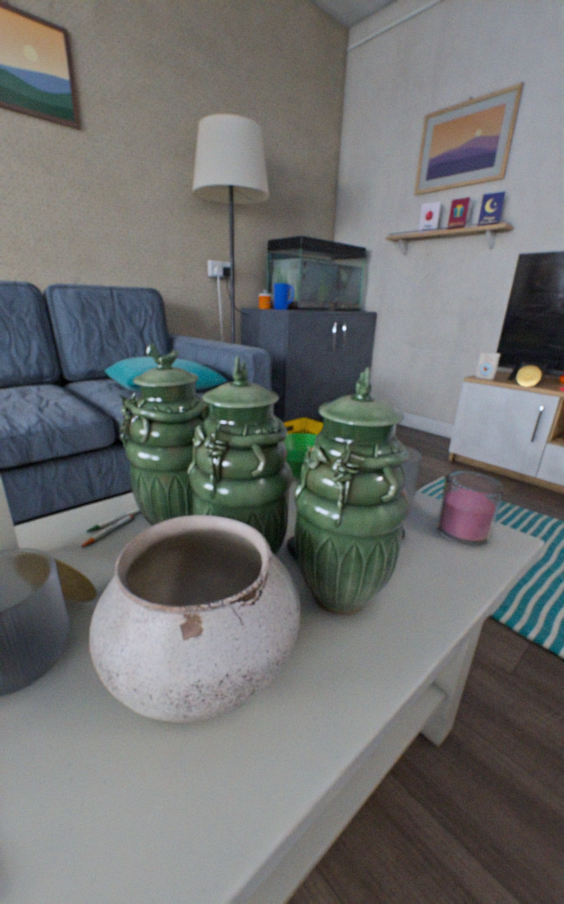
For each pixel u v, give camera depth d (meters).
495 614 1.050
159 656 0.268
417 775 0.694
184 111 1.913
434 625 0.436
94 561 0.522
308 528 0.402
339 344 2.505
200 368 1.497
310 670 0.378
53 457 1.178
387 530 0.378
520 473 1.893
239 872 0.243
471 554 0.564
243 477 0.414
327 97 2.423
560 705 0.826
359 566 0.388
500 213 1.952
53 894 0.231
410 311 2.500
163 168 1.927
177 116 1.899
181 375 0.501
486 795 0.669
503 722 0.788
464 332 2.282
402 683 0.368
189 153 1.986
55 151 1.634
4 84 1.471
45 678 0.361
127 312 1.750
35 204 1.642
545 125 1.806
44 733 0.316
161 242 2.025
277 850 0.257
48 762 0.296
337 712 0.340
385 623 0.436
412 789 0.674
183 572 0.425
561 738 0.762
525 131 1.865
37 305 1.540
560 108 1.755
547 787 0.683
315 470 0.387
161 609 0.270
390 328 2.632
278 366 2.304
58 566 0.400
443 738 0.743
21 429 1.102
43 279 1.738
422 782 0.684
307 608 0.454
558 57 1.722
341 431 0.369
